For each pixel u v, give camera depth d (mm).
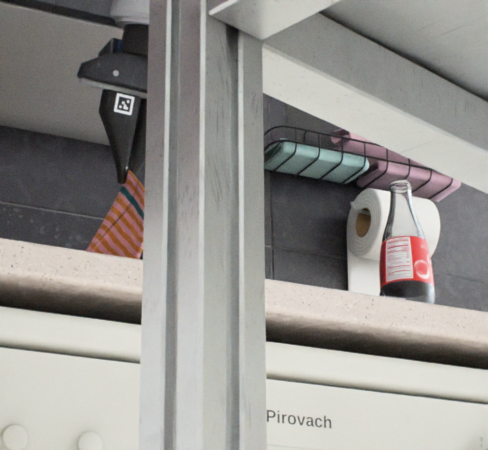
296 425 1111
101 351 1059
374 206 1866
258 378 569
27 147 1761
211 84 598
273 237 1884
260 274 587
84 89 1661
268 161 1874
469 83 754
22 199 1732
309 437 1112
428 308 1196
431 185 1955
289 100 689
